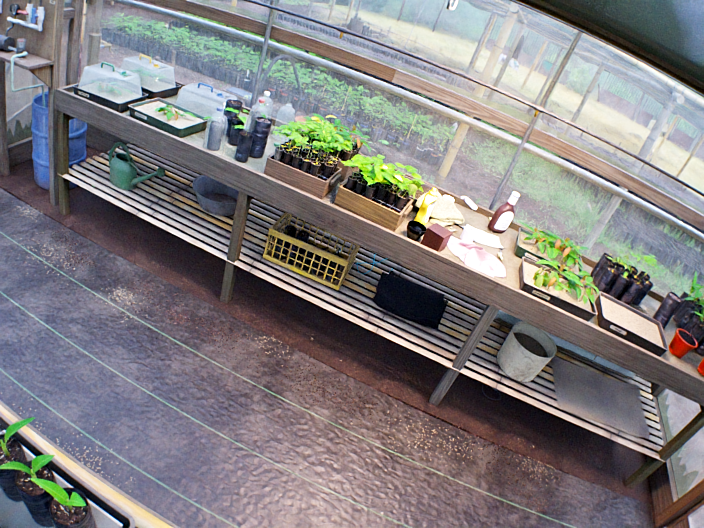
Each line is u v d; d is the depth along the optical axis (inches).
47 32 83.23
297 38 100.95
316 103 218.50
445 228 81.80
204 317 94.97
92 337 81.25
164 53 226.63
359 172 80.62
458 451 86.37
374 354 101.68
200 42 242.27
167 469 66.43
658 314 83.98
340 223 81.42
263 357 91.40
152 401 75.23
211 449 71.84
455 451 86.18
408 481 77.95
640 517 82.71
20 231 96.36
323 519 67.87
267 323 99.43
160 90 99.59
